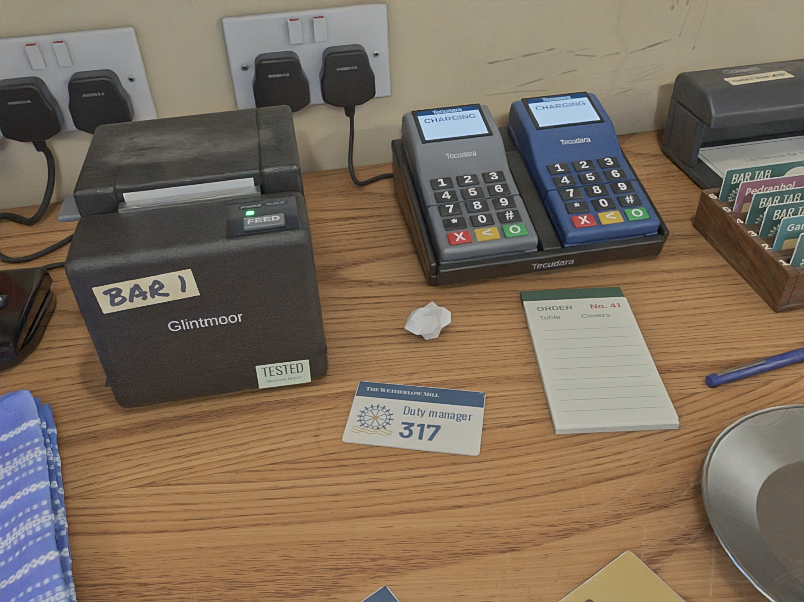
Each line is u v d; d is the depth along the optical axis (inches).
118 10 24.31
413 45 26.83
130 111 25.37
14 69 24.50
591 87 29.15
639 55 28.70
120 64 25.02
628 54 28.59
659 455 17.09
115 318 16.83
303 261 16.85
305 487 16.76
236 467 17.30
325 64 25.47
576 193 23.11
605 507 16.01
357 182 27.63
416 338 20.75
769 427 16.91
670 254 23.53
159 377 18.11
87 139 26.73
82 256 16.01
